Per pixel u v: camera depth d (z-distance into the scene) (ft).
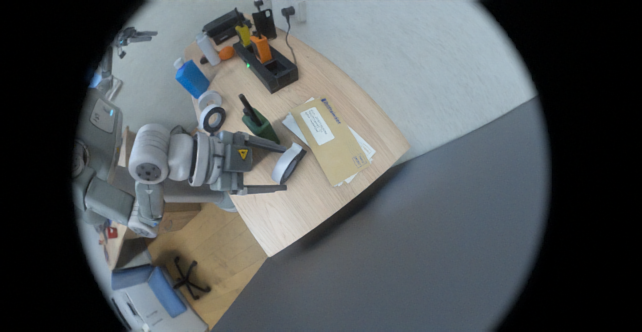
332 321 0.265
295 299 0.469
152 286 1.609
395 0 0.342
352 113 1.220
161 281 1.712
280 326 0.323
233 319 0.457
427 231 0.350
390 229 0.544
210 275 3.194
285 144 1.167
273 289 0.666
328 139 1.143
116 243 0.963
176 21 0.878
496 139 0.267
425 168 0.790
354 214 1.119
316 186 1.117
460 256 0.177
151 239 3.232
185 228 3.410
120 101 1.002
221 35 1.299
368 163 1.116
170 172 0.362
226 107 1.230
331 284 0.453
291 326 0.307
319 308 0.349
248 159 0.581
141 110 1.767
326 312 0.314
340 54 1.155
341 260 0.589
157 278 1.716
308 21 1.040
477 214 0.209
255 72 1.183
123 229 1.058
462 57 0.315
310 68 1.308
